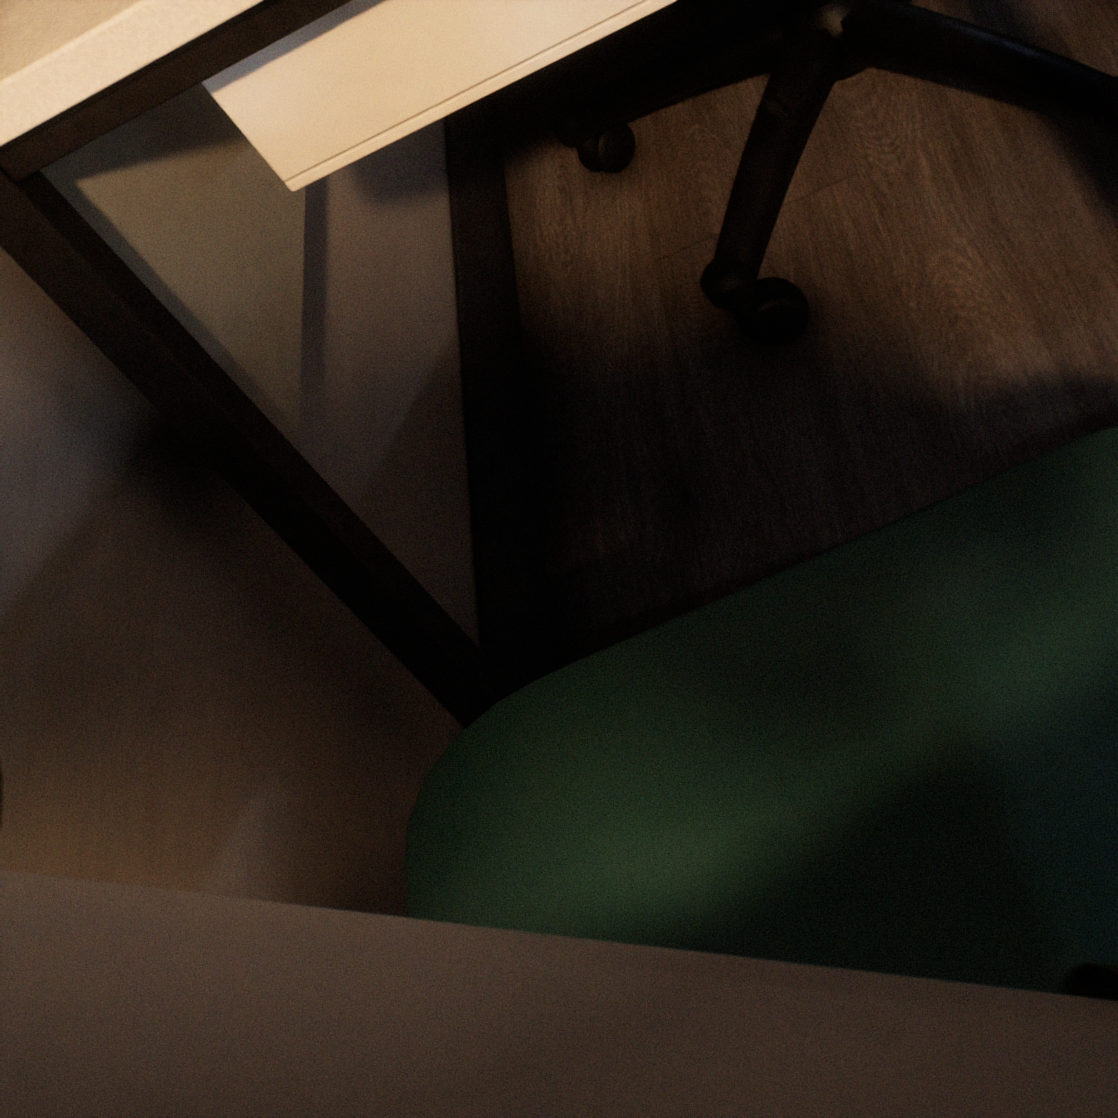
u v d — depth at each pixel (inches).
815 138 63.46
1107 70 57.48
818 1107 2.18
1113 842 23.69
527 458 60.25
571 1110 2.16
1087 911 23.31
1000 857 24.45
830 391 55.38
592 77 73.91
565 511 58.56
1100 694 25.11
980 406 51.73
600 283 65.05
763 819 26.90
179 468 40.75
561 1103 2.17
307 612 42.92
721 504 54.93
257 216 45.44
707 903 26.51
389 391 53.25
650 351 61.20
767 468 54.81
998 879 24.27
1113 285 51.81
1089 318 51.54
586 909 27.57
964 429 51.52
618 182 68.32
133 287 36.08
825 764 26.92
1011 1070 2.30
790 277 59.64
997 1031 2.41
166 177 41.97
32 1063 2.22
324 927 2.68
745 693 28.74
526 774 30.10
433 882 29.46
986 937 23.86
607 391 61.13
